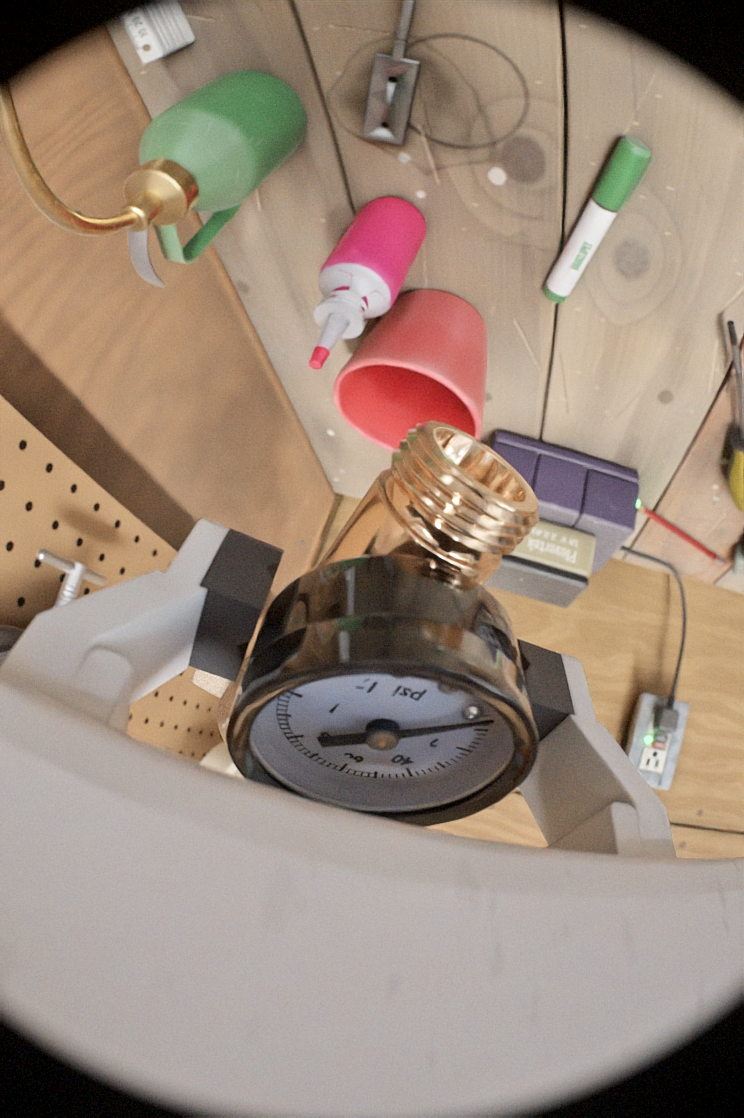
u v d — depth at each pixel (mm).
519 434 483
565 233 266
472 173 248
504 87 183
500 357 396
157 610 63
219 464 468
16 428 233
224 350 427
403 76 191
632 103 162
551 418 443
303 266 369
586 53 144
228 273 397
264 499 565
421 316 329
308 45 184
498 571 478
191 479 436
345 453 639
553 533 462
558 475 458
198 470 440
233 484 499
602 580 689
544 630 681
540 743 83
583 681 87
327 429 599
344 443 617
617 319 311
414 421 406
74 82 175
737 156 157
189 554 74
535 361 385
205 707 499
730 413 335
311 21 166
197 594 69
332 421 579
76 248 247
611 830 61
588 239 246
